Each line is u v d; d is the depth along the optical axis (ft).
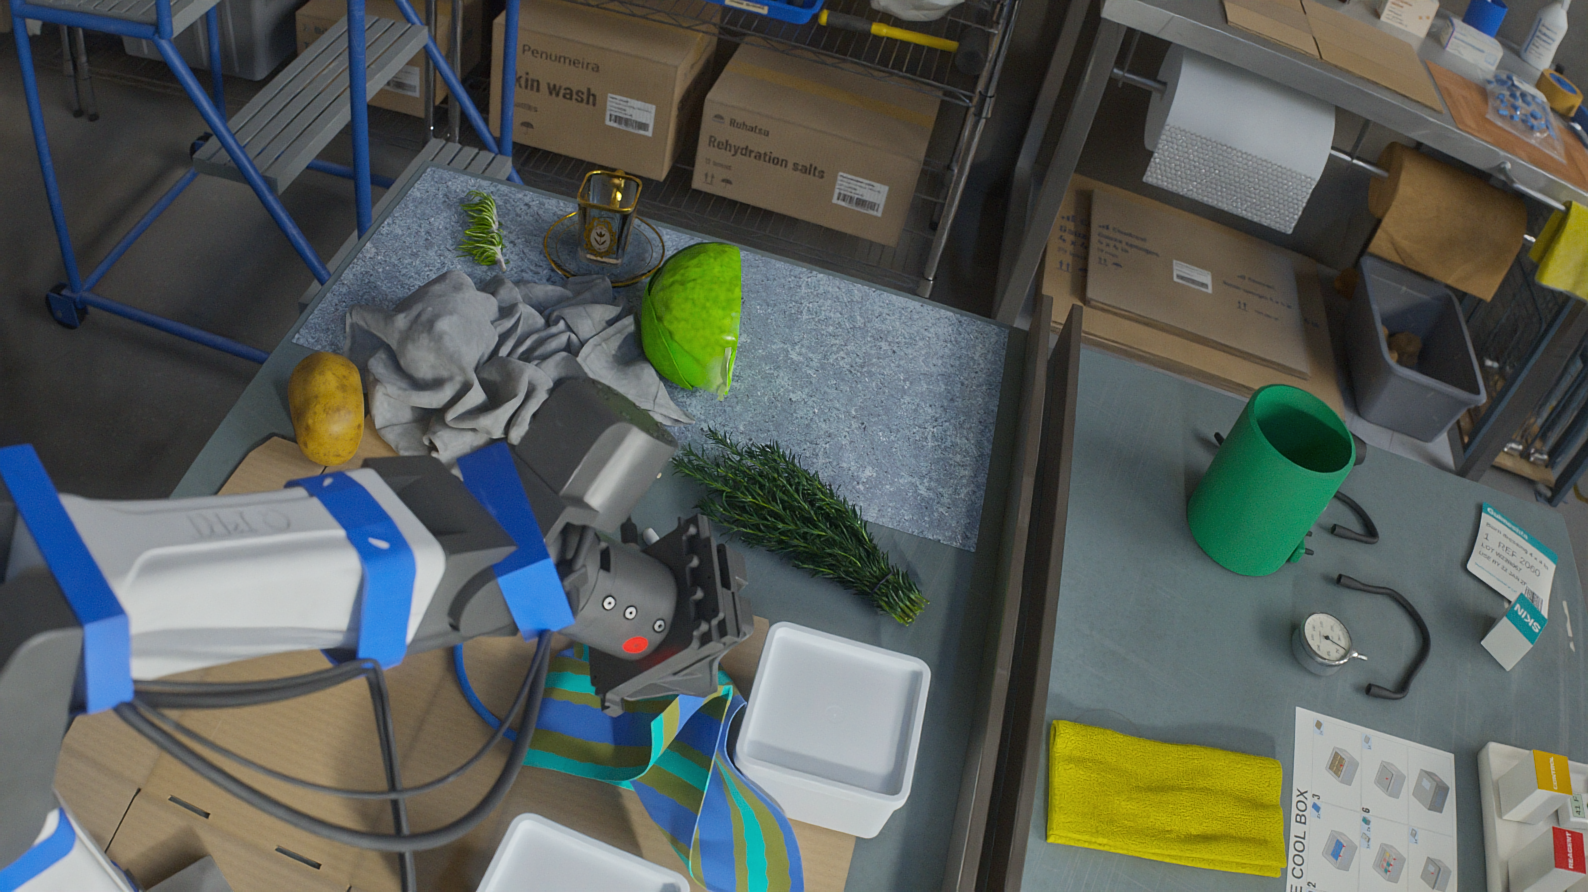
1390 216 6.452
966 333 3.881
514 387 3.127
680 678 2.237
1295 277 8.656
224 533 1.303
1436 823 2.840
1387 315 8.417
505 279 3.566
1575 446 8.935
